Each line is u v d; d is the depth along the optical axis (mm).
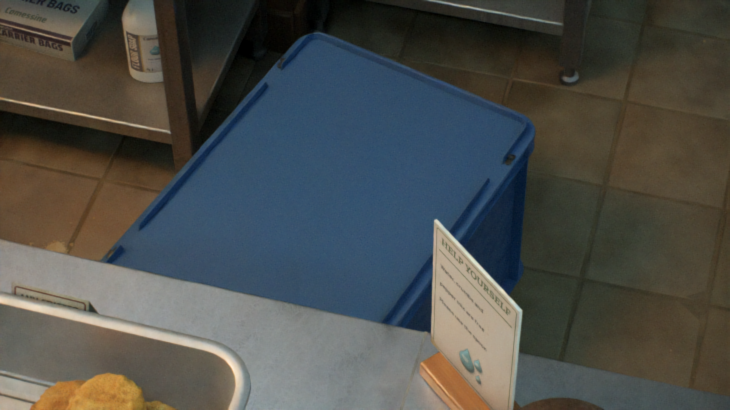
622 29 3090
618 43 3066
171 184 2428
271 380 1415
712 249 2751
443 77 3014
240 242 2356
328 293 2296
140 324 1354
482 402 1378
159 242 2358
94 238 2785
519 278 2700
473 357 1357
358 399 1401
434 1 2936
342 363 1425
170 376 1365
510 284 2692
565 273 2725
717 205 2812
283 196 2410
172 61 2591
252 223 2378
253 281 2311
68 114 2749
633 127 2929
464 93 2521
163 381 1370
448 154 2458
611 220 2794
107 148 2914
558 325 2657
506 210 2554
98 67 2812
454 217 2380
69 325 1364
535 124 2937
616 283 2710
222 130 2478
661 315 2666
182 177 2424
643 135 2917
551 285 2709
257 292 2299
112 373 1381
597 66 3028
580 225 2788
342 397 1403
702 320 2661
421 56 3049
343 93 2541
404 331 1446
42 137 2933
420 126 2495
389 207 2394
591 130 2927
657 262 2735
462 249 1289
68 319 1360
